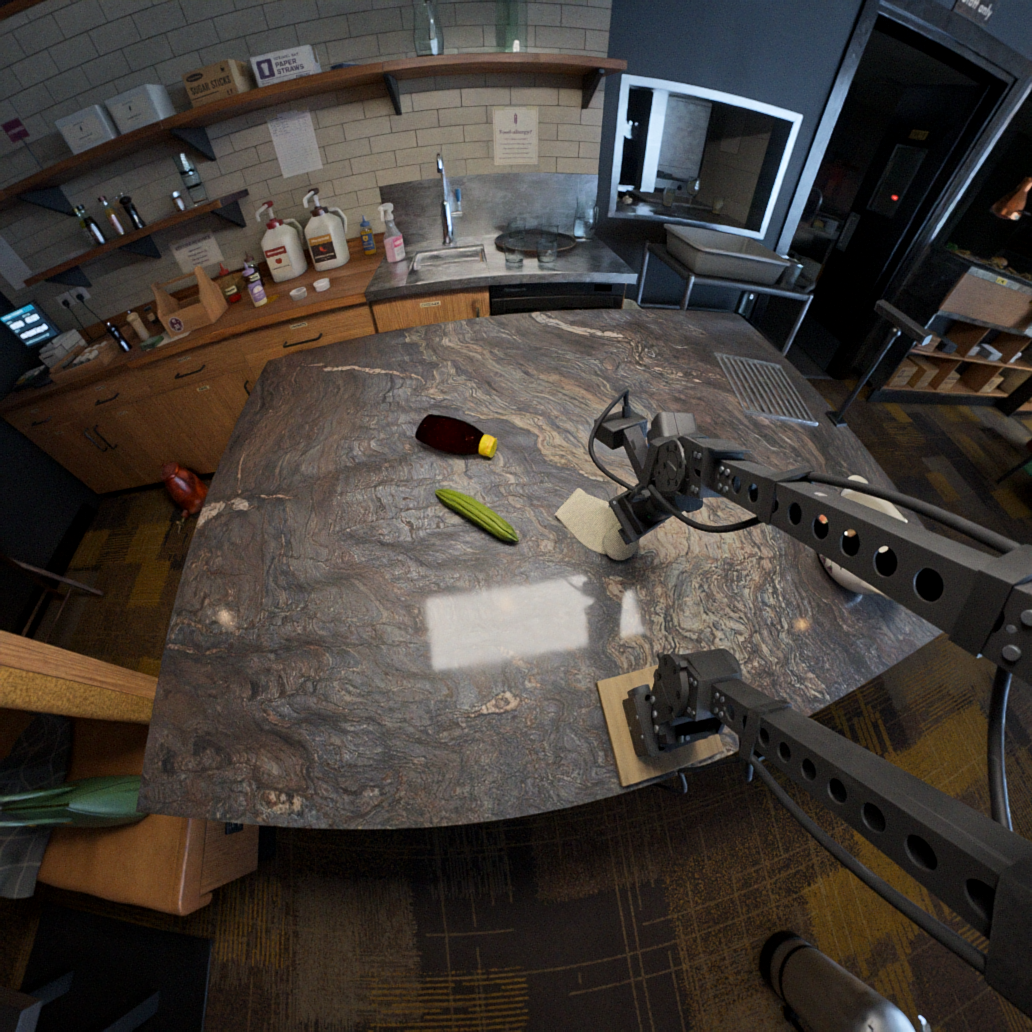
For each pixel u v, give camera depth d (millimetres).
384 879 802
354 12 689
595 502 697
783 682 489
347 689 508
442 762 450
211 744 427
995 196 2489
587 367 982
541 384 935
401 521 696
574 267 1207
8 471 1119
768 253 1322
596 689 513
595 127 1117
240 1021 492
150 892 449
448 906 762
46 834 461
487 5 729
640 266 1702
